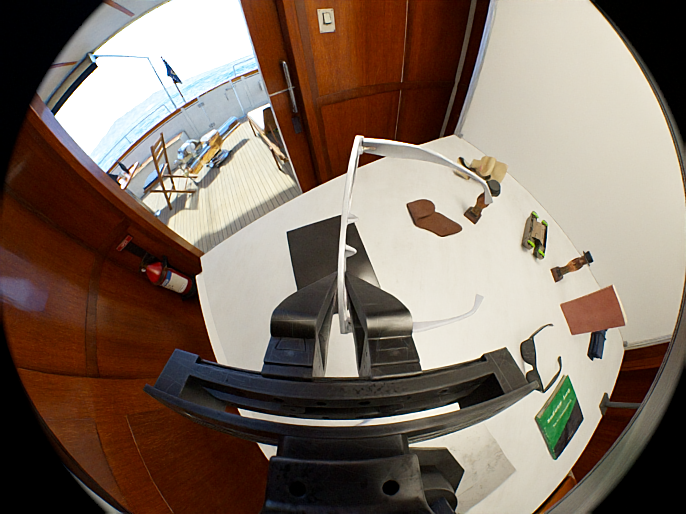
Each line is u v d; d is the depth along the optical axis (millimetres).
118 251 452
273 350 62
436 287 372
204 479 244
